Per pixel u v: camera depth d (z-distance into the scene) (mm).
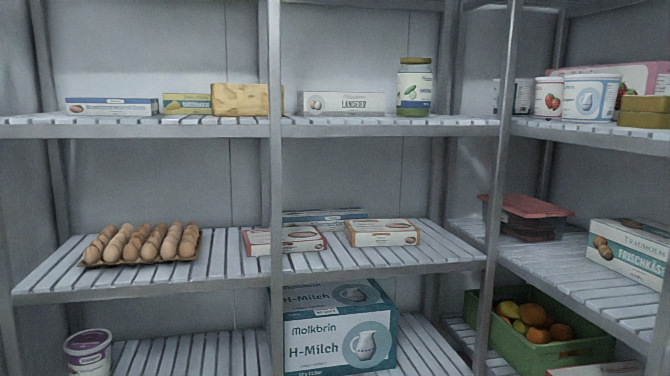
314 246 1288
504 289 1691
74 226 1409
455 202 1700
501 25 1585
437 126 1156
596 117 1108
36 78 1272
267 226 1511
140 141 1398
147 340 1517
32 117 980
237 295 1583
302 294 1426
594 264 1229
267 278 1142
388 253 1281
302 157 1527
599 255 1220
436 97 1568
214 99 1151
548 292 1123
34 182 1238
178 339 1542
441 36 1516
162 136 1009
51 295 1031
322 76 1482
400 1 1452
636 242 1101
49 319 1308
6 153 1091
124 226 1311
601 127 946
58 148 1317
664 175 1274
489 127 1191
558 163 1689
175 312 1545
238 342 1514
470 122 1173
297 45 1442
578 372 1200
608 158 1463
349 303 1369
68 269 1141
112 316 1499
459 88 1559
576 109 1127
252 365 1386
